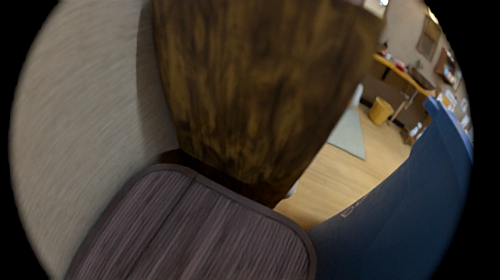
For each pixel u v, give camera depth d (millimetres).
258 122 202
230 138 251
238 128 227
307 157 203
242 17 115
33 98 54
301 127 175
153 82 227
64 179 119
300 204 870
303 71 130
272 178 276
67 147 119
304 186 948
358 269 199
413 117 1370
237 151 267
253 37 127
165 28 152
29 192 58
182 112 262
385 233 171
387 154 1207
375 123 1497
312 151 192
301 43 112
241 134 233
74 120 120
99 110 154
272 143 216
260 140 223
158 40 170
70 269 96
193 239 193
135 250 164
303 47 114
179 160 410
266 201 355
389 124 1556
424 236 83
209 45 151
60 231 106
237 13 114
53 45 53
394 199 205
